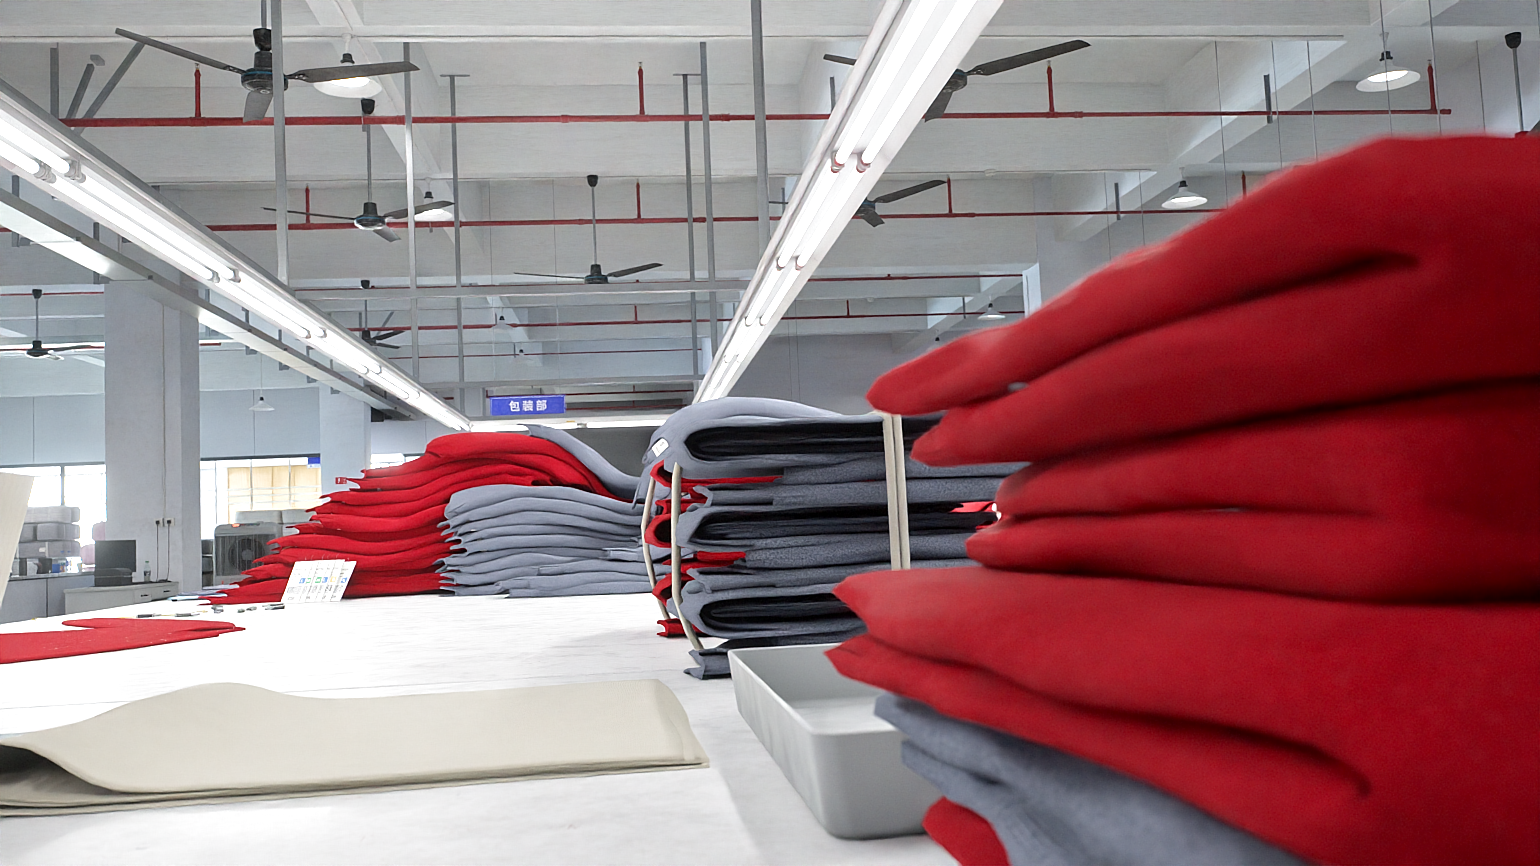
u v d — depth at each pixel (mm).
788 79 10973
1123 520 353
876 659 435
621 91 10909
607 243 13955
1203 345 248
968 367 393
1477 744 193
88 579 13252
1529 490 222
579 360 23136
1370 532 237
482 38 7794
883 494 1229
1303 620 228
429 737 900
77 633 2278
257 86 5860
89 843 640
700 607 1184
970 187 14475
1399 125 11703
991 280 17016
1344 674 208
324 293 5024
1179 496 311
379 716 1021
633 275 14128
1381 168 203
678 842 587
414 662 1531
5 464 22035
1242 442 277
